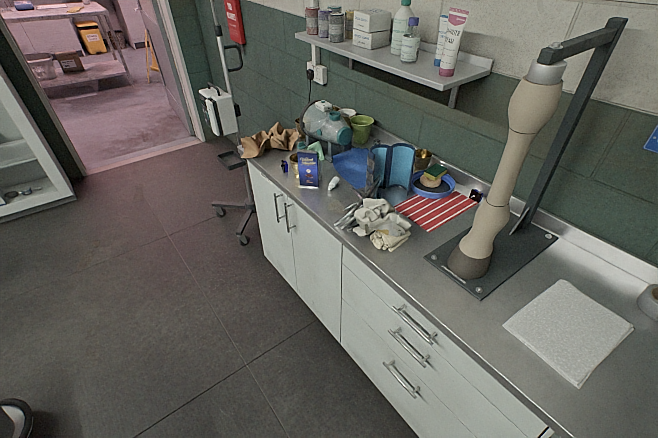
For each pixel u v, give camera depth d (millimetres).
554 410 815
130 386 1765
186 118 3706
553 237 1241
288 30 2111
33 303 2154
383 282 1227
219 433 1600
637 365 897
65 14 4188
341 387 1749
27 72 2659
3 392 1757
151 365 1846
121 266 2375
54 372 1827
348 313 1577
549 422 813
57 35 5688
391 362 1388
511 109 837
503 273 1115
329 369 1819
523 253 1182
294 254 1840
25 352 1914
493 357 910
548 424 817
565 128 1039
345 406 1682
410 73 1200
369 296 1352
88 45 6015
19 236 2609
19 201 2674
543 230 1269
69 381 1790
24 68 2639
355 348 1673
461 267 1094
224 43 2908
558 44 748
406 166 1418
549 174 1126
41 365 1857
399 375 1412
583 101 978
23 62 2620
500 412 998
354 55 1379
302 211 1542
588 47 823
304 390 1740
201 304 2134
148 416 1659
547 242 1222
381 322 1357
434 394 1252
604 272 1129
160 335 1977
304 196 1448
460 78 1157
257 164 1649
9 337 1983
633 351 926
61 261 2415
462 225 1304
